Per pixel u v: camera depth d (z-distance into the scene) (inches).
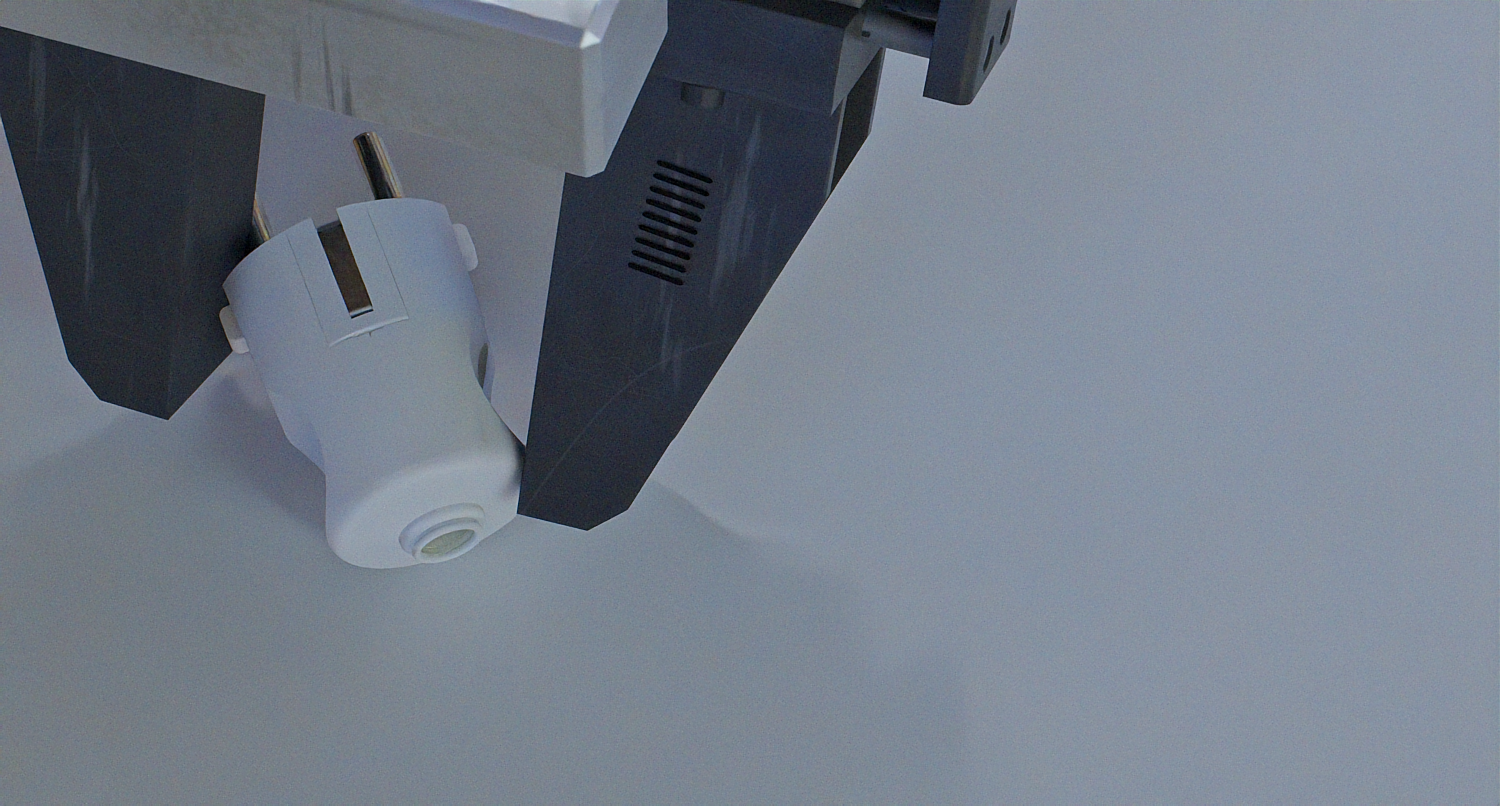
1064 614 20.82
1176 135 22.45
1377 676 20.61
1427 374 21.59
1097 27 22.87
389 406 20.08
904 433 21.42
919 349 21.71
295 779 20.35
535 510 20.38
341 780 20.35
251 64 16.77
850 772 20.34
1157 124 22.50
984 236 22.10
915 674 20.64
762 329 21.79
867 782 20.31
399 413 20.07
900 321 21.81
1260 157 22.37
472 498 20.36
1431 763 20.34
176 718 20.55
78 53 19.74
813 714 20.52
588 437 20.14
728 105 19.23
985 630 20.78
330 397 20.14
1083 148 22.41
